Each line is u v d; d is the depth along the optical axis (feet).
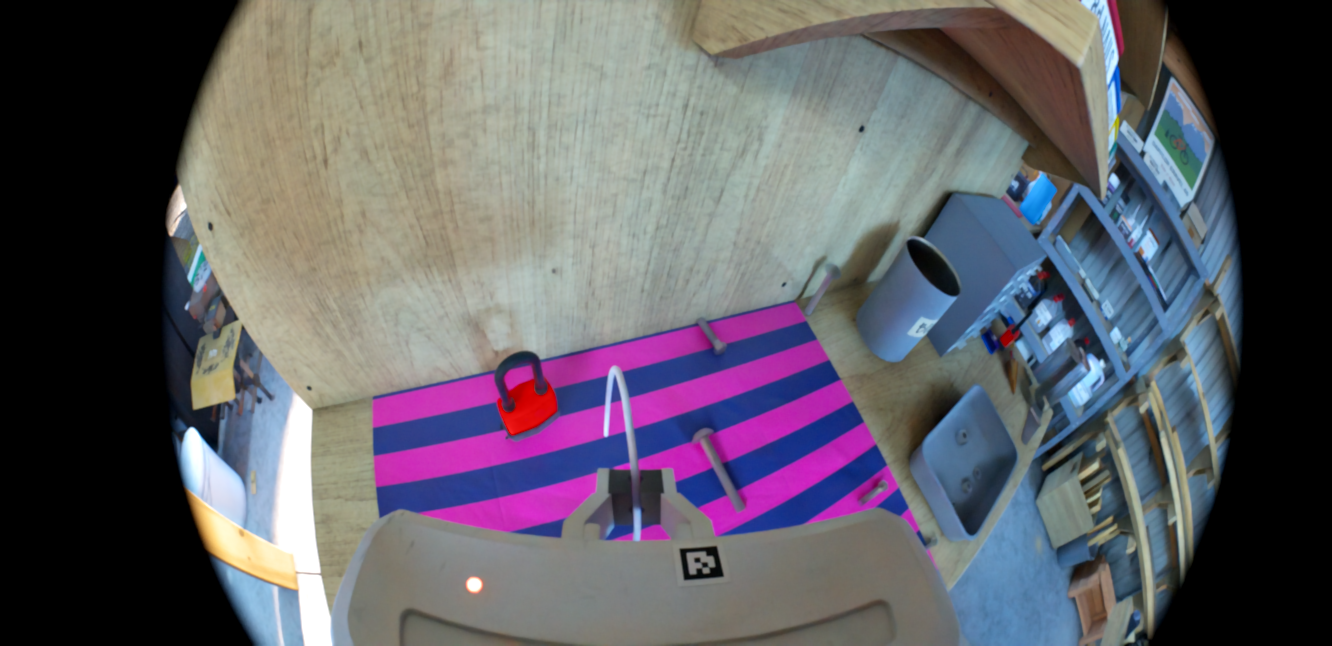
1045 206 4.547
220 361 1.411
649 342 1.403
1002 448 1.449
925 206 1.644
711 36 0.602
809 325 1.675
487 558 0.284
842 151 1.113
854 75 0.888
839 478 1.251
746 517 1.100
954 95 1.092
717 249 1.226
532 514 0.937
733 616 0.272
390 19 0.344
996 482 1.325
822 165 1.127
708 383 1.364
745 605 0.283
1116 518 3.389
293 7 0.165
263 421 2.220
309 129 0.357
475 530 0.314
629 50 0.635
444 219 0.702
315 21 0.229
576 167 0.788
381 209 0.587
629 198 0.923
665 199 0.977
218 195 0.209
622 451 1.135
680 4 0.597
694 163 0.927
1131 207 3.266
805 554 0.340
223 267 0.297
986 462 1.441
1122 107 2.666
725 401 1.337
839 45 0.794
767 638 0.255
